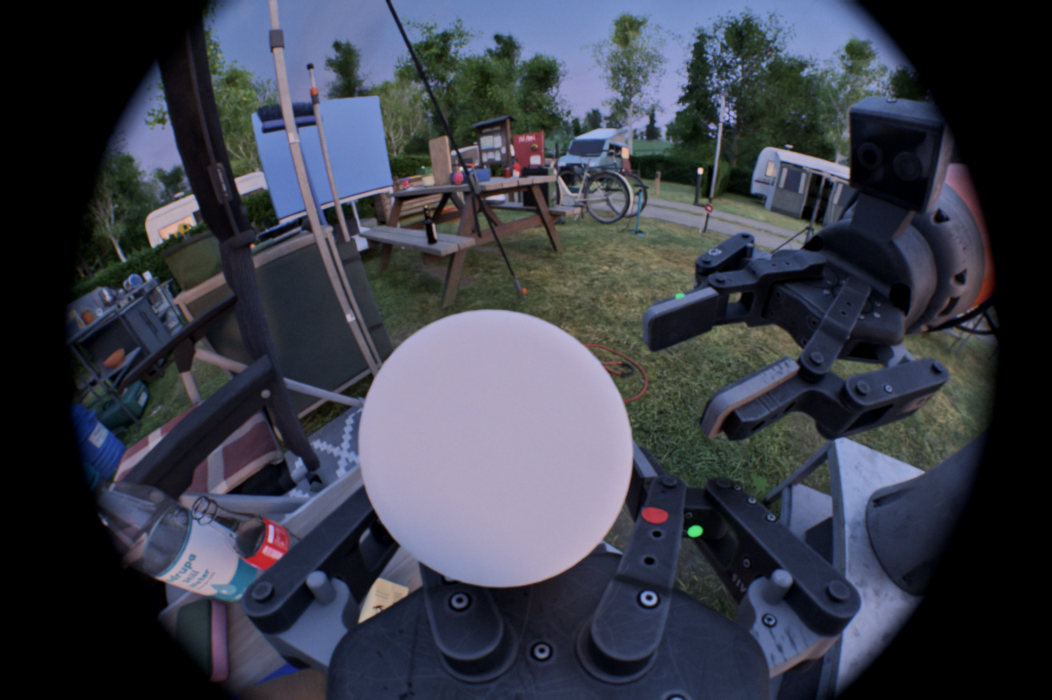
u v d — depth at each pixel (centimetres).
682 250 258.9
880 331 6.0
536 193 200.2
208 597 12.7
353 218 317.6
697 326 11.4
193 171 13.9
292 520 24.7
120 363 77.6
